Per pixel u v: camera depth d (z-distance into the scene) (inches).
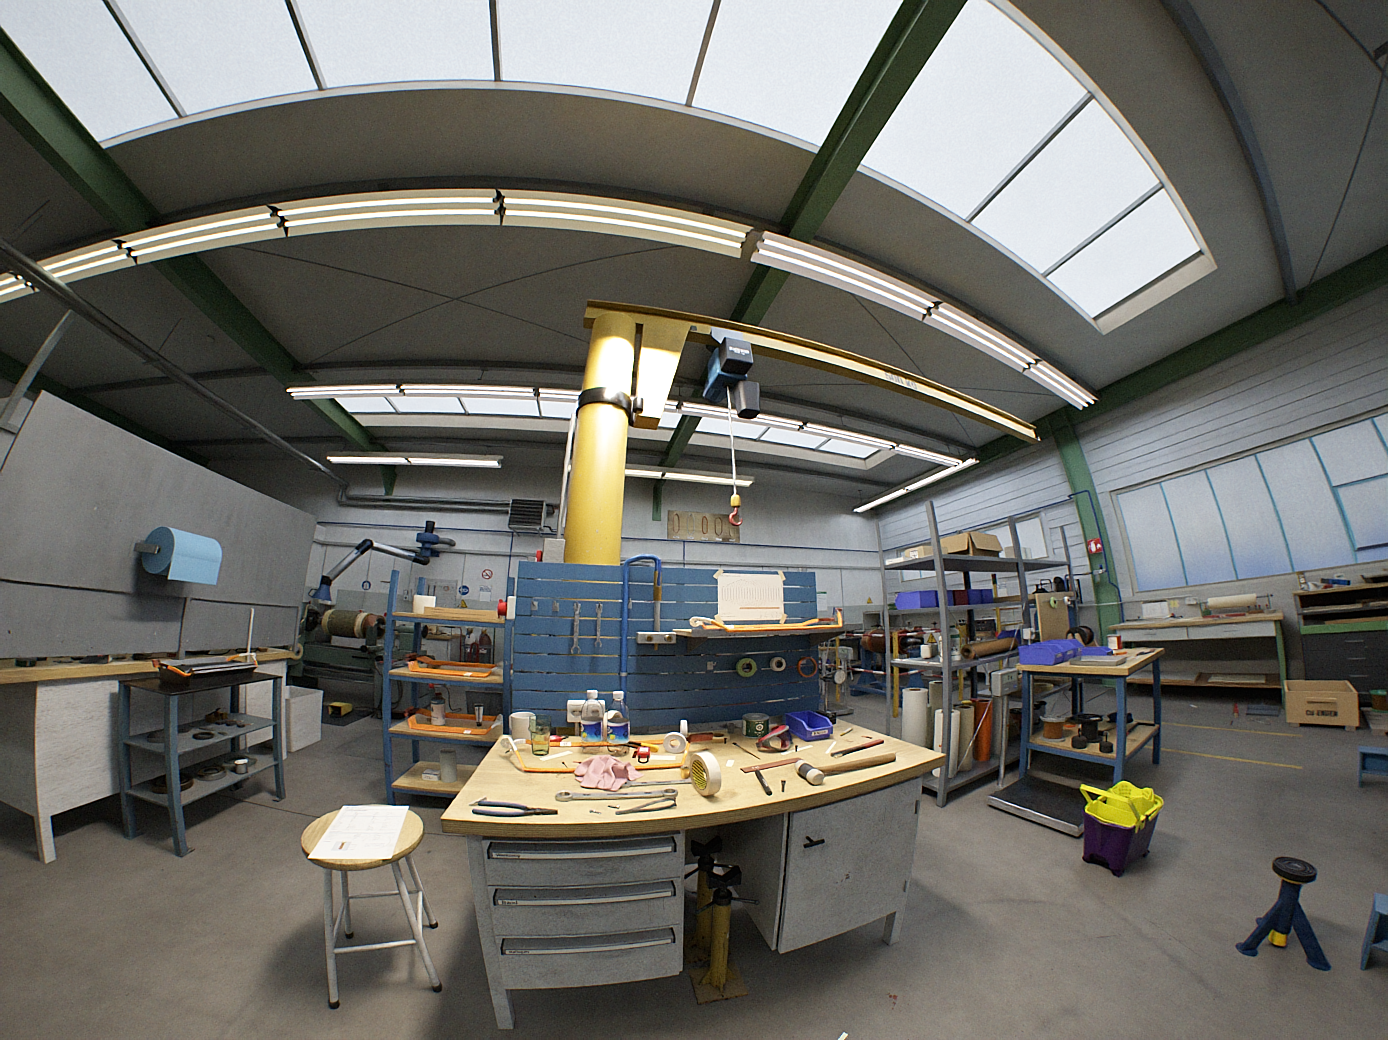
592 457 64.81
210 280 61.07
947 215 65.65
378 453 187.31
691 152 58.04
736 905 38.58
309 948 18.87
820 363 91.66
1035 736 63.51
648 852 23.92
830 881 27.22
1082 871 27.87
